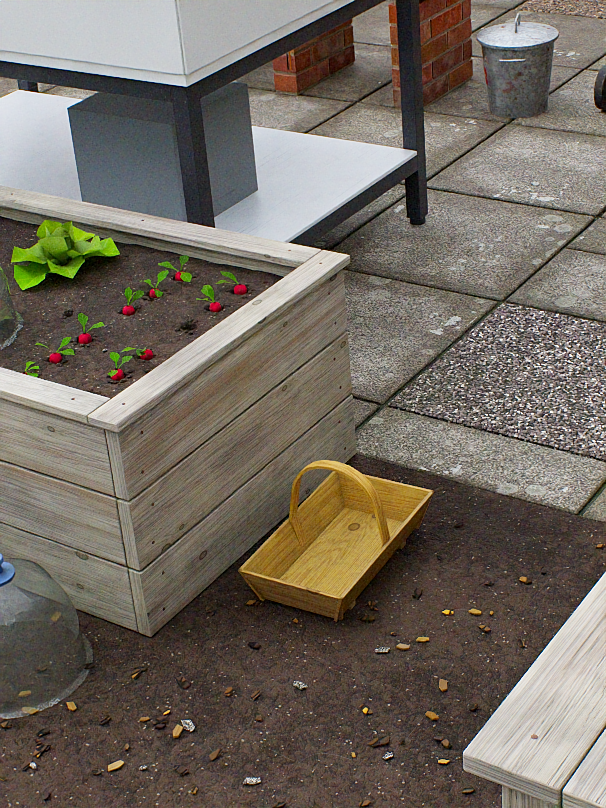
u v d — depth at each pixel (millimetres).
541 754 1414
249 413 3113
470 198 4750
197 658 2938
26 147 4770
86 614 3085
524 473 3400
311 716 2771
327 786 2616
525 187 4789
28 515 3038
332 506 3270
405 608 3020
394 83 5444
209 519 3076
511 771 1400
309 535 3196
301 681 2856
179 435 2928
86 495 2904
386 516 3258
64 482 2927
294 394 3241
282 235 4034
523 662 2853
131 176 4093
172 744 2737
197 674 2897
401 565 3143
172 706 2825
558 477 3376
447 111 5440
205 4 3492
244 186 4258
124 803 2620
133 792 2641
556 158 4976
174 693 2856
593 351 3850
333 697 2811
